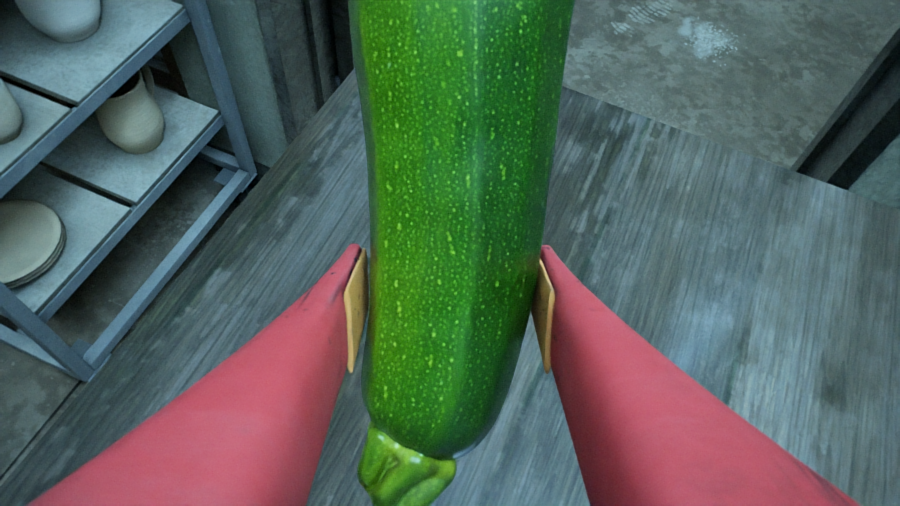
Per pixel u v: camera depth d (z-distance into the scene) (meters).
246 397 0.086
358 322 0.140
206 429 0.079
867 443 0.390
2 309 0.960
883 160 0.855
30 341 1.209
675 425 0.081
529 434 0.380
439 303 0.128
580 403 0.102
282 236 0.443
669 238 0.462
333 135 0.494
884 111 0.797
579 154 0.500
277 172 0.472
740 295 0.440
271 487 0.077
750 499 0.068
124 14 1.100
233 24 1.174
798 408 0.399
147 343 0.395
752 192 0.490
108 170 1.234
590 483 0.094
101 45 1.057
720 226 0.471
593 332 0.107
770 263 0.456
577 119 0.520
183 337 0.399
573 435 0.108
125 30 1.080
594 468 0.092
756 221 0.475
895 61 0.828
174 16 1.111
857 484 0.377
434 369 0.131
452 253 0.126
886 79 0.833
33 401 1.285
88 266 1.121
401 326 0.132
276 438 0.083
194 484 0.070
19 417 1.267
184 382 0.384
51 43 1.052
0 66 1.018
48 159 1.239
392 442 0.142
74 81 1.011
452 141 0.121
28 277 1.071
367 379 0.140
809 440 0.389
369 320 0.144
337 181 0.471
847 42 2.046
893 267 0.461
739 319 0.430
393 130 0.124
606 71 1.906
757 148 1.777
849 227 0.478
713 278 0.446
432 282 0.128
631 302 0.432
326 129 0.497
